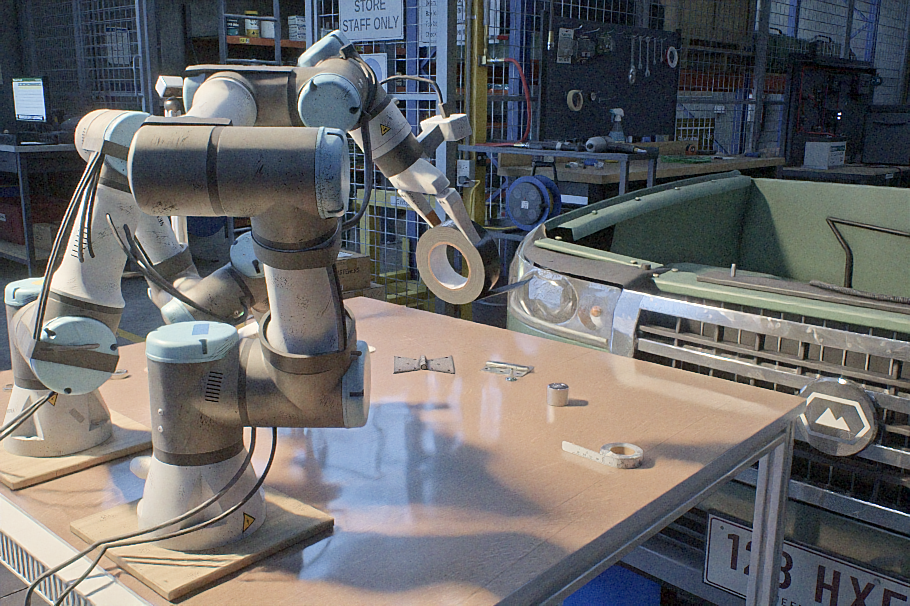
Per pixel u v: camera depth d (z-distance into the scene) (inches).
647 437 46.42
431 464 42.60
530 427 47.62
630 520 37.76
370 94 36.38
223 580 32.13
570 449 44.24
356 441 45.36
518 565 33.42
